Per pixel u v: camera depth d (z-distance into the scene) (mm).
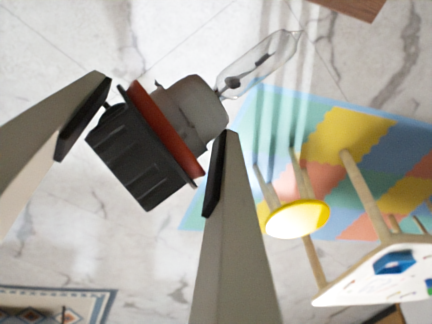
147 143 82
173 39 1113
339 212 2047
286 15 1107
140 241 1983
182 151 80
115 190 1621
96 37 1071
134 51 1124
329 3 321
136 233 1916
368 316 3859
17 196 64
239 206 80
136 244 2001
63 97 83
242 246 70
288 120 1438
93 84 94
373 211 1410
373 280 1510
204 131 87
